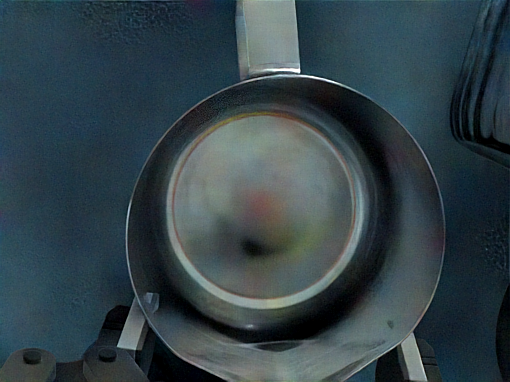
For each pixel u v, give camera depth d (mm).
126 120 319
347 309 286
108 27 317
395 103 302
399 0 298
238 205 314
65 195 325
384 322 235
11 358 202
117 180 321
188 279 317
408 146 214
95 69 319
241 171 312
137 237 264
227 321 310
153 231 315
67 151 323
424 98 299
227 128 312
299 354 261
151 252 310
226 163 313
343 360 225
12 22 323
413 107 300
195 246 317
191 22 312
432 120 300
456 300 303
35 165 326
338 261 309
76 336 329
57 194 325
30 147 325
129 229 222
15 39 323
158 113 317
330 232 309
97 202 323
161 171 314
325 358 240
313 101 300
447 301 304
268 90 302
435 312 305
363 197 304
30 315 331
